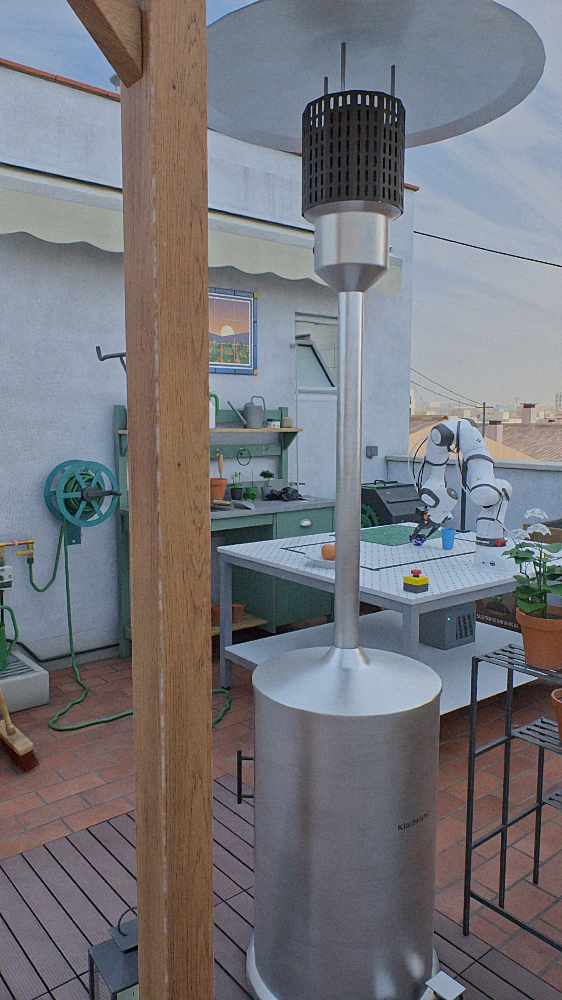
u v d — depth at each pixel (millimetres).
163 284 1199
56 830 2446
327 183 1534
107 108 3902
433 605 2696
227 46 1483
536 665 1785
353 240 1557
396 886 1596
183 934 1344
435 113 1805
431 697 1617
